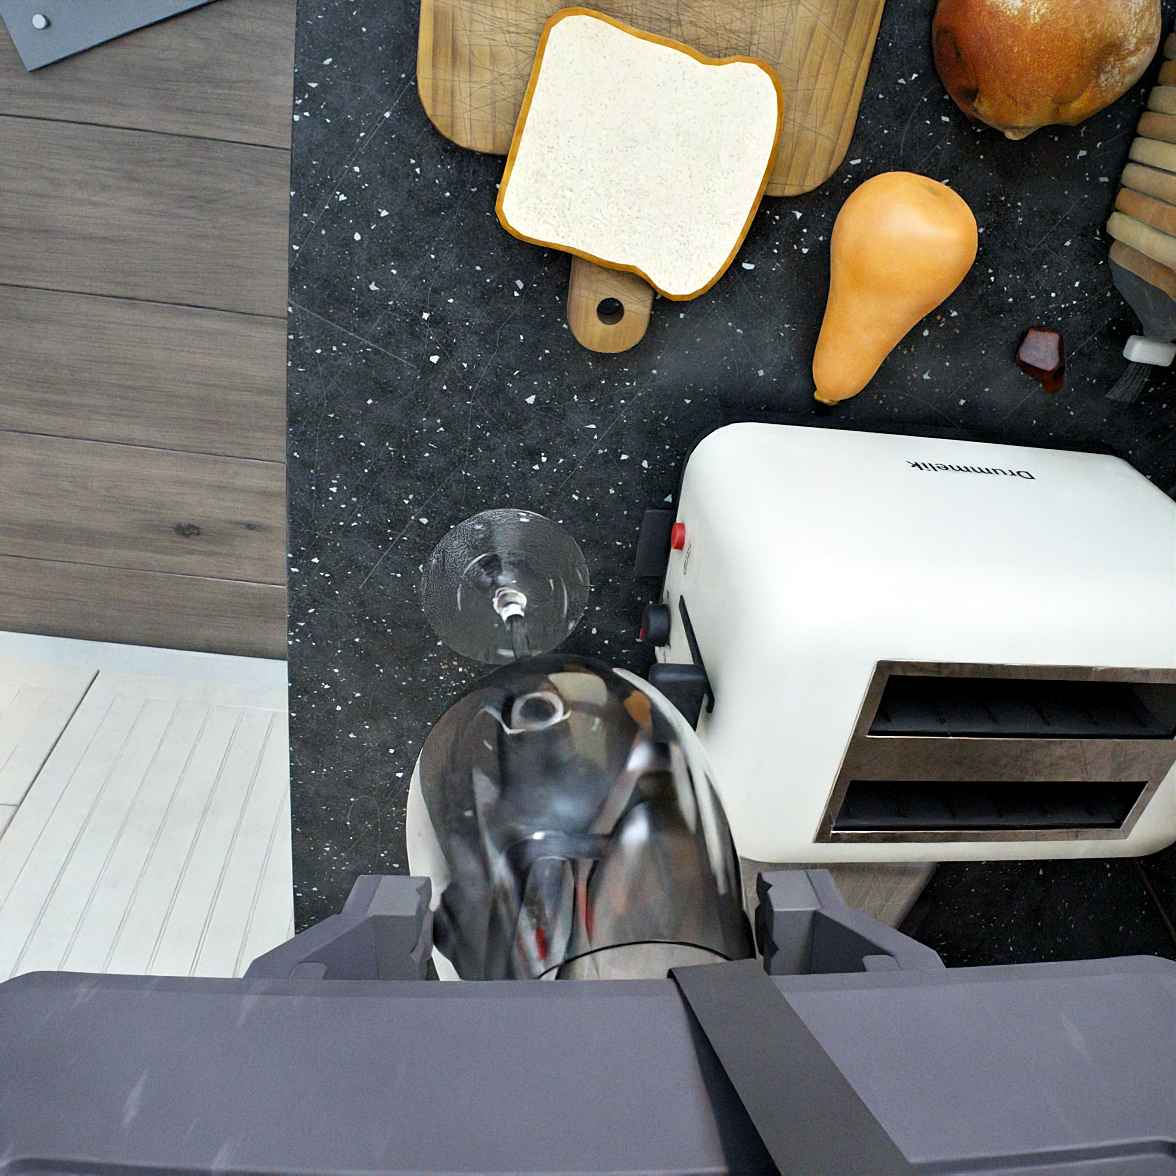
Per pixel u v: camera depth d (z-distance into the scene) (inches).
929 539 14.45
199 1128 4.06
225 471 57.03
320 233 16.49
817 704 13.90
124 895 43.67
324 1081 4.40
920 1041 4.64
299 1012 4.91
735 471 16.31
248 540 59.90
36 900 42.30
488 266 17.10
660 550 20.05
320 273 16.89
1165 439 20.35
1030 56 13.77
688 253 16.08
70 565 59.76
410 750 23.70
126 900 43.45
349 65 14.98
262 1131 4.06
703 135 14.99
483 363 18.15
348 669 22.08
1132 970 5.13
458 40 14.32
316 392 18.18
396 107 15.42
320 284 17.00
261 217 48.84
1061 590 13.83
